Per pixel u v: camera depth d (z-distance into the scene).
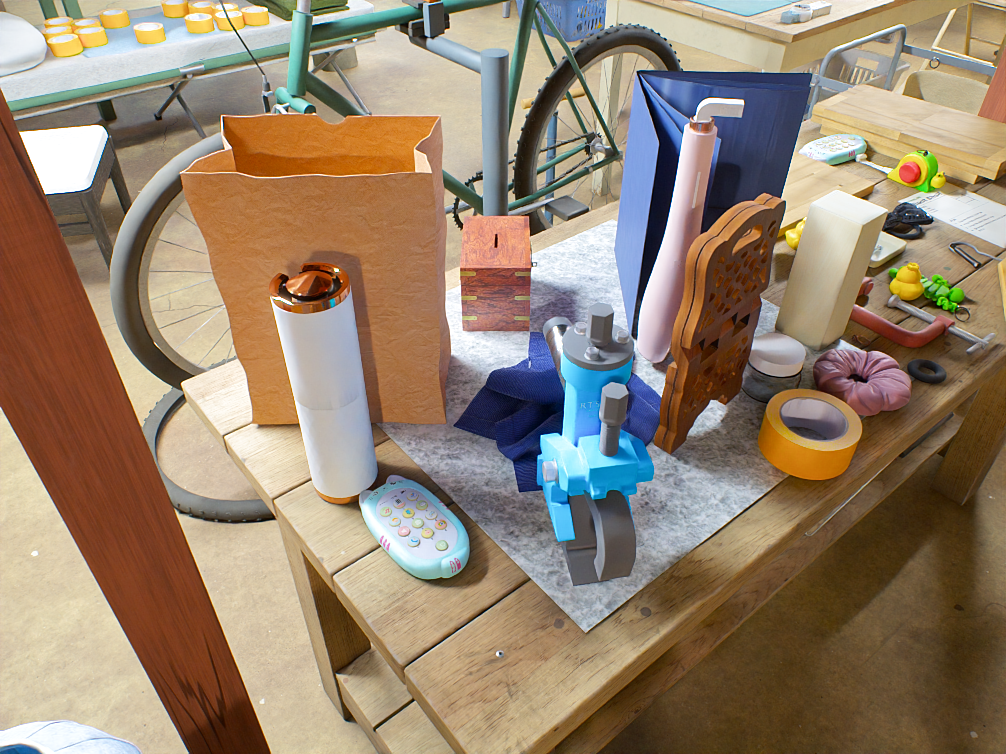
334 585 0.874
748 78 1.189
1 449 2.157
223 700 1.003
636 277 1.133
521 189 2.126
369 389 1.001
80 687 1.632
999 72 1.776
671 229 1.000
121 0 5.512
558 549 0.881
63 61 3.104
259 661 1.673
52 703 1.606
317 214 0.836
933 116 1.702
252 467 0.980
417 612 0.821
